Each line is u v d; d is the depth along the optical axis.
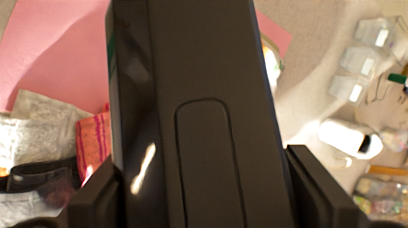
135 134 0.076
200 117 0.077
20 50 0.373
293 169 0.085
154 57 0.083
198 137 0.076
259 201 0.072
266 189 0.073
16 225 0.061
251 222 0.071
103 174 0.077
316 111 0.768
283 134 0.722
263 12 0.572
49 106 0.393
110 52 0.086
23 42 0.373
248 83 0.080
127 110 0.078
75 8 0.393
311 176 0.076
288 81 0.673
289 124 0.723
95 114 0.450
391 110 1.006
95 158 0.408
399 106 1.031
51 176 0.381
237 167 0.075
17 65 0.376
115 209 0.073
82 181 0.407
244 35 0.084
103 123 0.419
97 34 0.418
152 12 0.087
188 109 0.078
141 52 0.082
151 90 0.079
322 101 0.769
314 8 0.647
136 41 0.083
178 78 0.081
